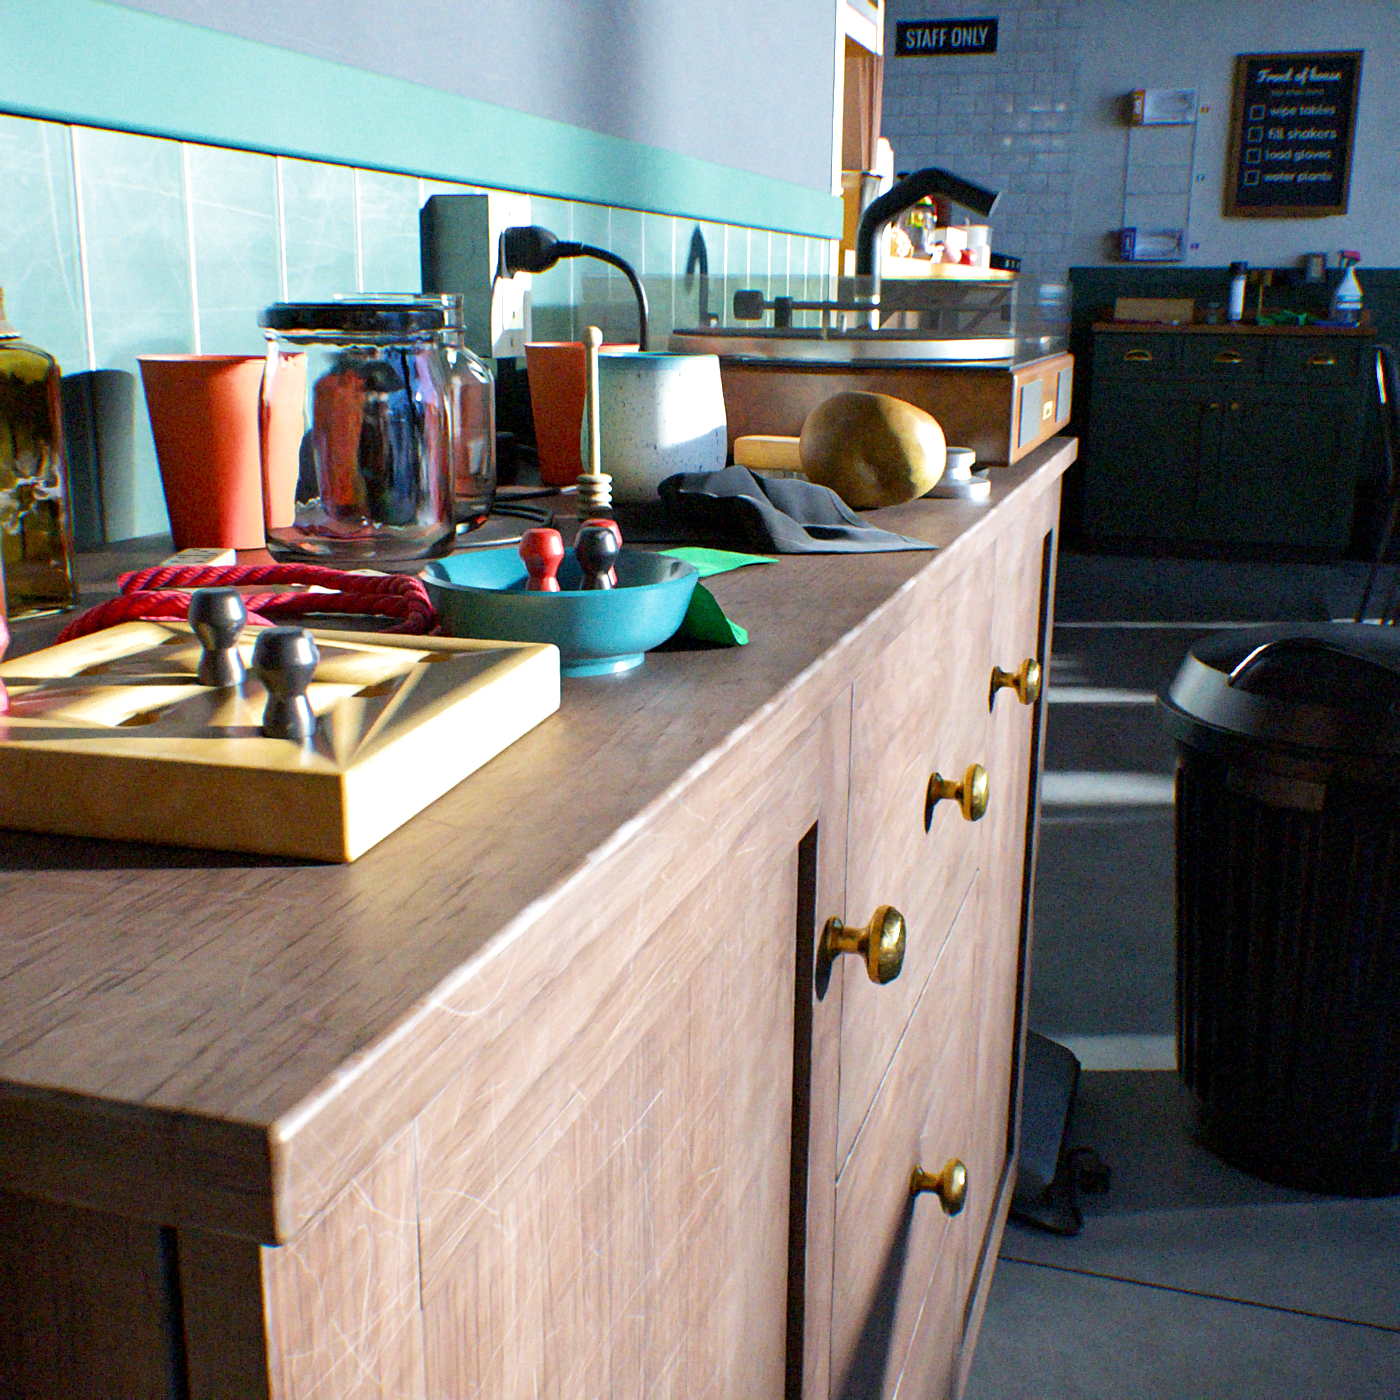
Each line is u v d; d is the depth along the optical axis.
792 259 2.092
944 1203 0.980
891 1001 0.863
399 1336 0.326
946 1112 1.120
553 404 1.091
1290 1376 1.520
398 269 1.110
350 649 0.492
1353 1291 1.652
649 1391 0.523
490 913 0.342
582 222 1.413
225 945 0.324
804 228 2.100
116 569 0.759
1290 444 6.095
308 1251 0.288
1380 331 6.294
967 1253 1.397
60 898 0.348
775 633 0.630
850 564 0.795
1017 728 1.430
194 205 0.888
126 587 0.660
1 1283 0.292
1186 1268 1.688
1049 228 6.582
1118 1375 1.519
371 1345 0.315
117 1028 0.287
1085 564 6.176
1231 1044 1.849
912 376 1.141
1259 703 1.722
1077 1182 1.851
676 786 0.435
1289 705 1.698
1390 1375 1.523
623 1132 0.476
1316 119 6.185
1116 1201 1.813
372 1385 0.316
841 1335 0.803
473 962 0.319
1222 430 6.150
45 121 0.773
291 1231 0.259
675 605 0.556
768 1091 0.646
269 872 0.365
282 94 0.944
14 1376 0.297
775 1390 0.705
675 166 1.605
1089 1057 2.156
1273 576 5.950
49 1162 0.268
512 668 0.470
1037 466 1.270
